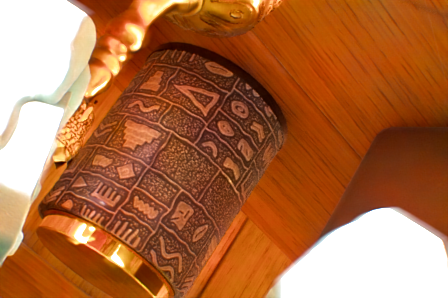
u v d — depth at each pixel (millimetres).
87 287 484
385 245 115
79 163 338
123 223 315
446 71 279
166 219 322
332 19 290
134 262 318
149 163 327
